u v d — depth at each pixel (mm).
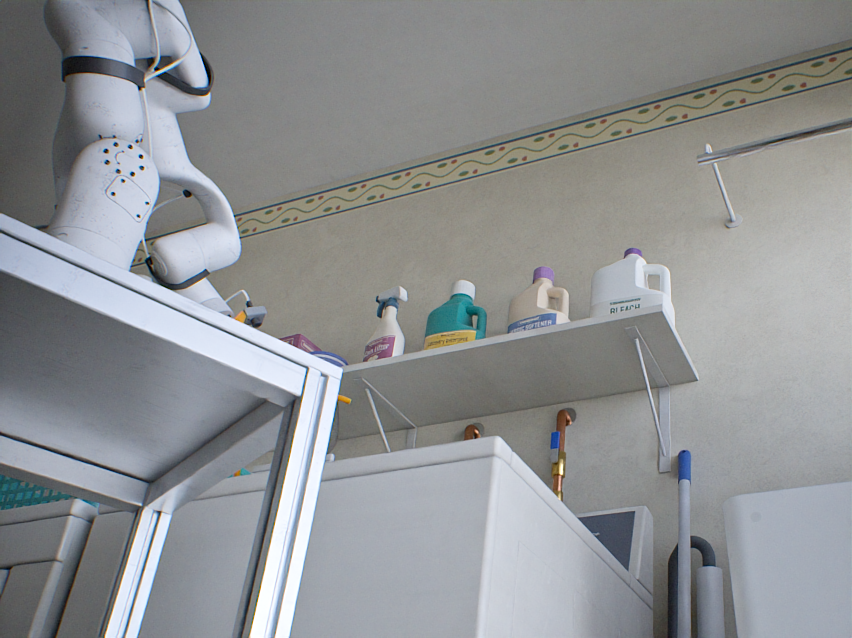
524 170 2626
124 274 872
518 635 1152
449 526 1149
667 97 2556
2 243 804
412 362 2038
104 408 1083
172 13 1257
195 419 1099
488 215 2589
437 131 2737
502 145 2715
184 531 1312
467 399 2172
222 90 2630
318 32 2448
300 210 2923
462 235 2588
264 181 2947
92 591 1321
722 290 2165
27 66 2579
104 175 1097
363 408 2227
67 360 992
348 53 2504
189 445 1160
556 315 2043
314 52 2505
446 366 2048
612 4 2345
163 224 3146
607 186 2473
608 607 1487
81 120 1146
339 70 2555
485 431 2219
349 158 2846
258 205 3021
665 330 1898
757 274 2151
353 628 1127
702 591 1755
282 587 883
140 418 1102
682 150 2436
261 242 2916
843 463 1847
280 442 962
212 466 1124
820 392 1942
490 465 1172
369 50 2493
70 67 1157
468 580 1101
